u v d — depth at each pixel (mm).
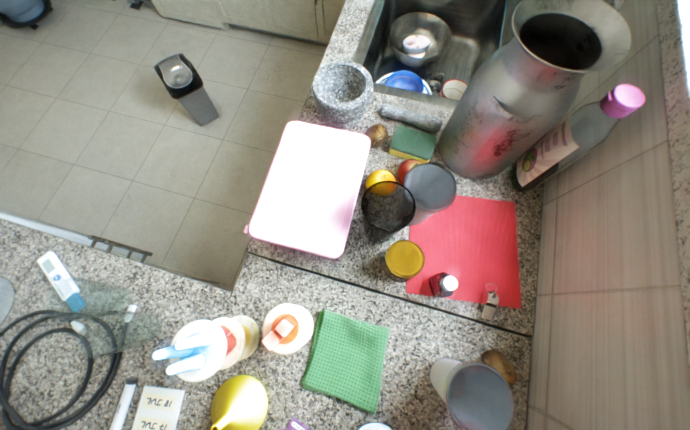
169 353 337
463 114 517
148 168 1637
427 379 506
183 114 1755
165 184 1602
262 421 484
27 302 566
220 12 1826
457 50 967
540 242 584
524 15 396
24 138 1724
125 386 499
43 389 515
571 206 521
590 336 409
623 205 414
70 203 1577
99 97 1813
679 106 354
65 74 1882
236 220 1522
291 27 1788
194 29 1989
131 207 1560
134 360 527
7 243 607
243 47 1924
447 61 953
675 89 365
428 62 884
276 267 577
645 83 433
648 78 430
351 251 584
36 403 508
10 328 550
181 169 1630
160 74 1394
